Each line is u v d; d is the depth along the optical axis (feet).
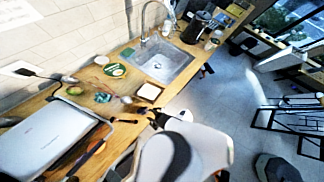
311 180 5.073
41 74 1.389
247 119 5.583
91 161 1.405
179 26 2.815
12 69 1.093
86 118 1.232
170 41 2.538
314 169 5.331
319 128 6.465
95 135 1.521
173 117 1.050
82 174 1.339
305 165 5.306
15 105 1.437
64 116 1.188
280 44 6.217
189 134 0.792
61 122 1.161
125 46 2.205
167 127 0.988
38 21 0.982
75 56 1.568
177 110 4.933
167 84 2.070
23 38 0.994
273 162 4.284
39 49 1.158
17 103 1.447
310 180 5.062
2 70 1.038
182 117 1.026
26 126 1.086
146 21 2.211
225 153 0.599
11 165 0.963
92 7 1.235
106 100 1.621
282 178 3.945
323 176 5.293
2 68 1.030
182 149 0.511
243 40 6.745
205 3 2.311
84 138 1.324
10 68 1.074
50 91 1.605
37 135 1.078
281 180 3.912
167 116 1.150
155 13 2.233
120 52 1.996
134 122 1.660
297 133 3.804
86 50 1.634
